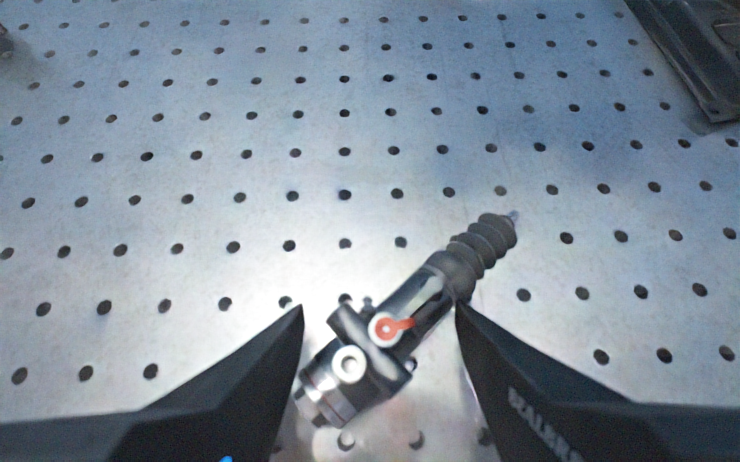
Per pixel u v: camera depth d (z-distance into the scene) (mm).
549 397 68
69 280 143
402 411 123
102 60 196
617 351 131
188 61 196
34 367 129
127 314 137
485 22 209
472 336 103
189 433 61
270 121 178
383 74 191
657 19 202
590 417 57
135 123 177
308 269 145
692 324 135
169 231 152
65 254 152
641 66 194
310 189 161
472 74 193
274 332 101
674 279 143
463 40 203
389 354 102
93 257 147
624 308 138
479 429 131
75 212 156
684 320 136
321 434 120
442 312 122
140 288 141
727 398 125
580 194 160
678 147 171
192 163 167
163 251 148
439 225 153
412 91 186
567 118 178
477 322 102
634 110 181
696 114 180
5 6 216
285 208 157
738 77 169
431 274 124
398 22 209
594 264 146
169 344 132
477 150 170
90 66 194
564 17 211
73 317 137
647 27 206
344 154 177
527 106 183
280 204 158
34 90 186
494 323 101
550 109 181
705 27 181
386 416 122
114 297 140
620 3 217
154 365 134
